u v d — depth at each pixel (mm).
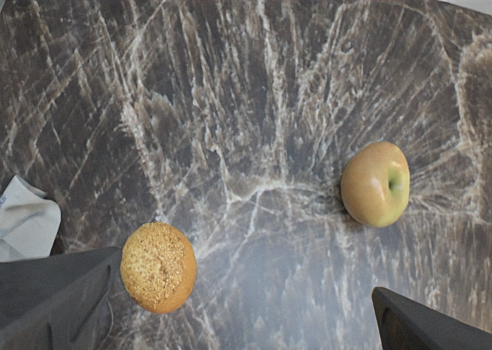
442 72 312
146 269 276
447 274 231
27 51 456
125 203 341
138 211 335
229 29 400
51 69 433
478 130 273
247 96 360
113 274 92
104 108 392
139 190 344
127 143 368
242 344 263
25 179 376
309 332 252
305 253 282
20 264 72
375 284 252
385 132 306
